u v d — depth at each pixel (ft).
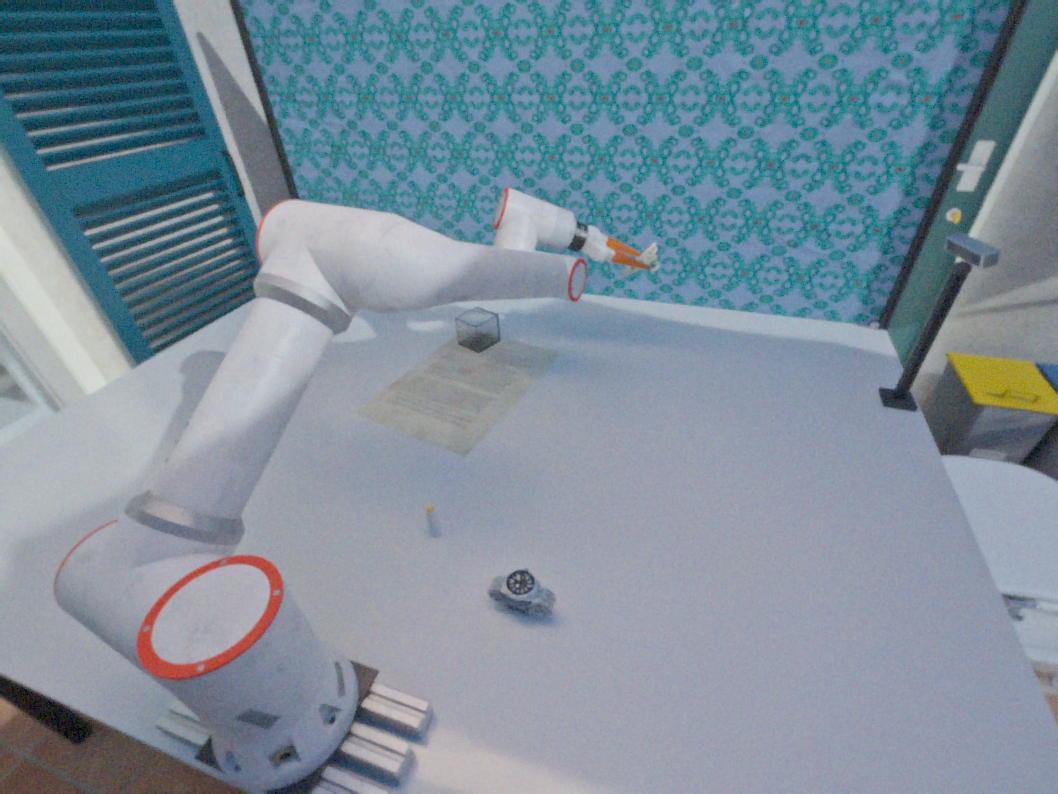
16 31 3.540
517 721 1.938
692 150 3.937
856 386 3.595
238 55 5.347
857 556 2.475
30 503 2.939
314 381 3.871
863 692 1.981
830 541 2.550
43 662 2.182
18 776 3.880
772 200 3.963
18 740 4.081
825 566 2.436
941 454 5.367
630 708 1.961
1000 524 3.733
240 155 5.560
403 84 4.343
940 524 2.612
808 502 2.758
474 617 2.284
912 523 2.623
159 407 3.663
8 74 3.548
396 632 2.239
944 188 3.526
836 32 3.282
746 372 3.781
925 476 2.883
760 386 3.633
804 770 1.783
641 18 3.561
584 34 3.722
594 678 2.055
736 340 4.158
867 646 2.123
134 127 4.289
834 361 3.861
